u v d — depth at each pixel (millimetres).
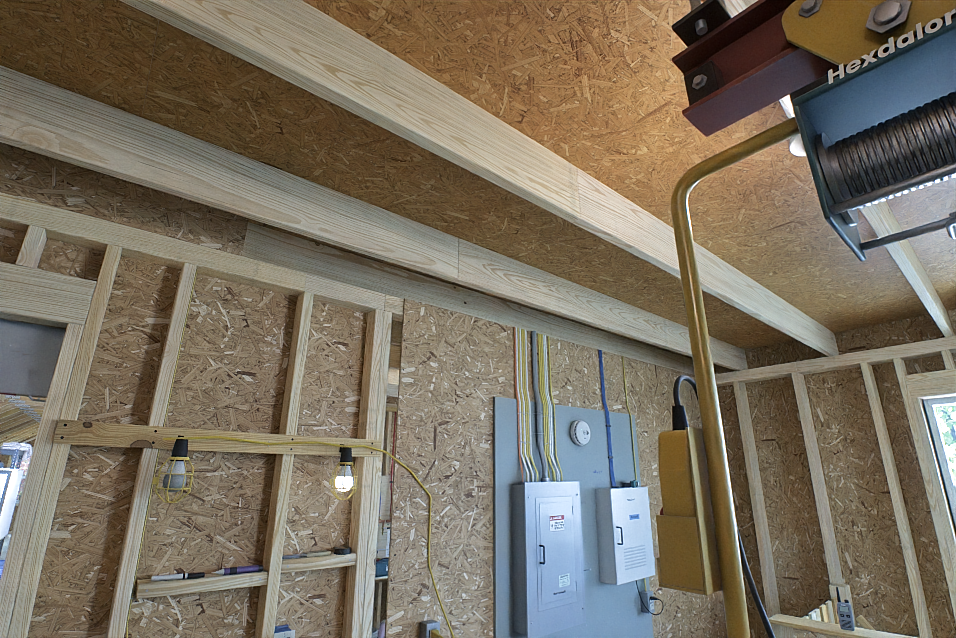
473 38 1002
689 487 501
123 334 1409
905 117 410
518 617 1927
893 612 2572
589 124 1255
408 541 1754
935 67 403
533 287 2102
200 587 1319
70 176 1350
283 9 878
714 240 1880
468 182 1517
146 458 1309
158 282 1506
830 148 459
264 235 1789
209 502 1447
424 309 2075
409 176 1487
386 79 1007
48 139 1071
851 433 2931
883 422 2755
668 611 2674
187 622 1330
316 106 1195
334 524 1680
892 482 2615
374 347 1880
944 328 2403
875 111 459
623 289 2400
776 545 3121
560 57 1048
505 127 1244
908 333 2806
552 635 2059
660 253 1657
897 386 2795
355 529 1675
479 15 949
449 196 1596
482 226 1792
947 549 2366
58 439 1178
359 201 1612
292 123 1255
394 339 2760
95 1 901
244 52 822
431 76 1103
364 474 1721
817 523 2967
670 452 528
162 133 1246
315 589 1582
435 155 1387
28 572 1089
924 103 445
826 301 2543
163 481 1263
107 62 1047
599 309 2401
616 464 2662
